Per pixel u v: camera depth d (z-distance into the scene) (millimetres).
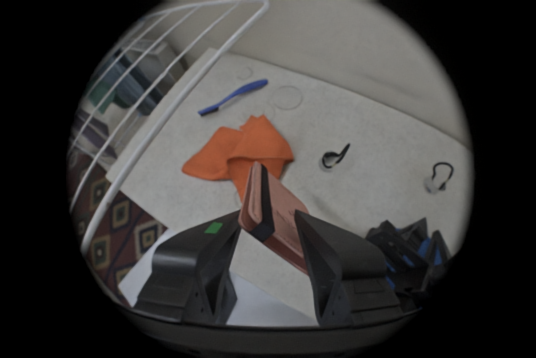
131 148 473
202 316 70
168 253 66
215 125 471
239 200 401
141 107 798
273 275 347
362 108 454
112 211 1209
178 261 65
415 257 170
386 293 58
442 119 400
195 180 425
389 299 56
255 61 538
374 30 319
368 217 368
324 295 89
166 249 68
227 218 112
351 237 83
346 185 393
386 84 416
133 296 503
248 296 488
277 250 118
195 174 407
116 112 1531
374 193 382
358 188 389
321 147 427
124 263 1082
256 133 391
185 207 406
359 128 436
